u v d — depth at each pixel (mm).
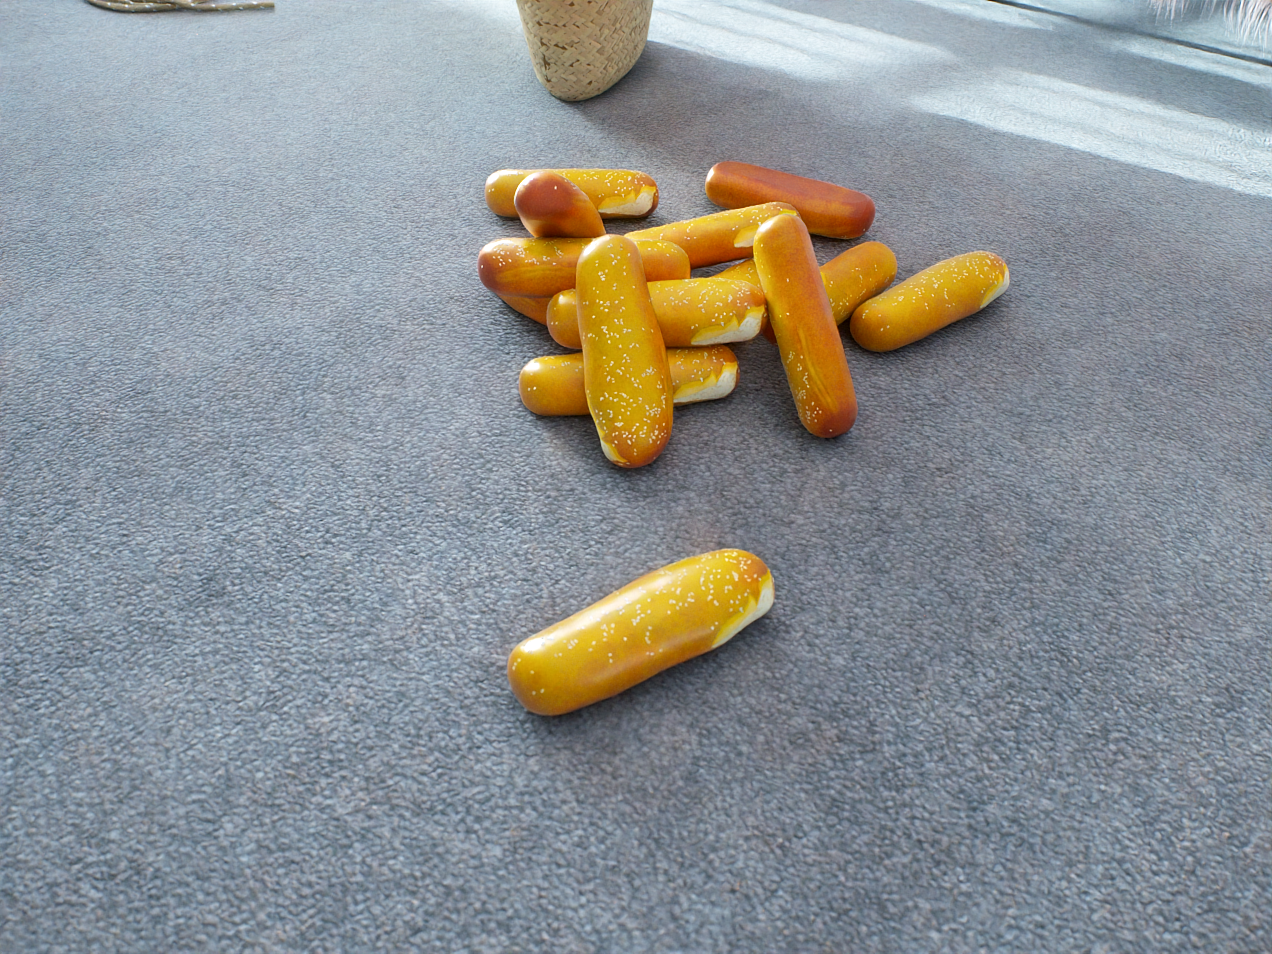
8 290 922
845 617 660
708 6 1549
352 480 746
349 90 1278
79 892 515
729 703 609
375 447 774
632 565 690
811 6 1560
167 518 712
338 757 575
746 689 617
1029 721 604
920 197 1100
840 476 762
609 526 717
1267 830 556
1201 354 892
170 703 599
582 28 1154
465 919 509
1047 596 678
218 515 716
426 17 1483
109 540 695
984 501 745
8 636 633
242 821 545
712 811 556
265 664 622
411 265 971
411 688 611
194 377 833
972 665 634
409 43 1403
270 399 814
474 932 504
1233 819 560
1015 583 686
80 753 573
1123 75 1379
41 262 959
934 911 518
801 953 501
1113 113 1282
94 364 843
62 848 532
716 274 898
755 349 881
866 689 619
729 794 564
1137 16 1562
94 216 1026
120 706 597
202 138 1165
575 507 730
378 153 1147
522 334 890
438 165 1129
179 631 639
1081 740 595
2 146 1138
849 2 1579
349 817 548
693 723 598
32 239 989
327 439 779
